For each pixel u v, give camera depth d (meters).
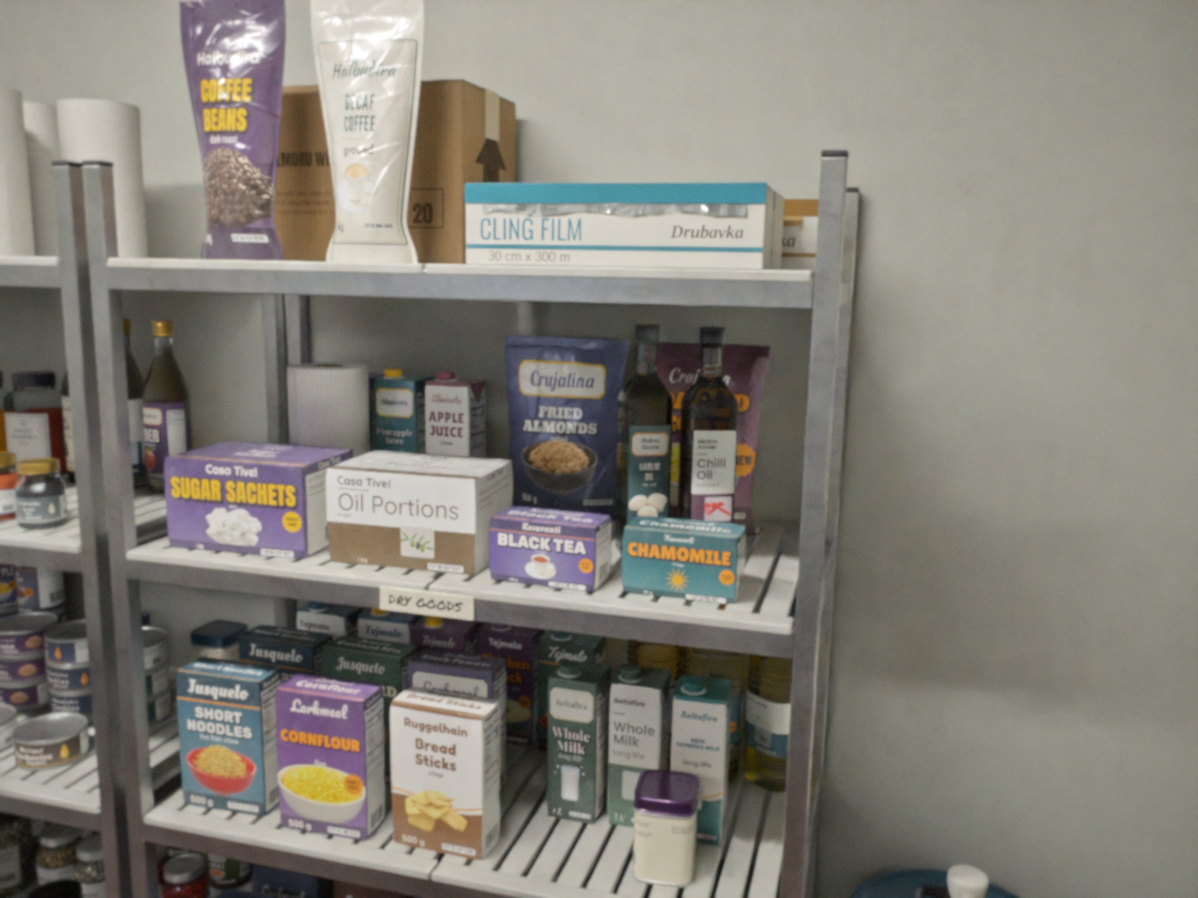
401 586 1.172
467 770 1.234
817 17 1.364
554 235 1.097
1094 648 1.398
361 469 1.222
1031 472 1.384
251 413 1.715
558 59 1.471
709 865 1.253
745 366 1.366
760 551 1.331
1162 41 1.258
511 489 1.310
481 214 1.114
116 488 1.264
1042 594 1.406
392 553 1.222
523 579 1.171
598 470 1.443
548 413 1.445
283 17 1.220
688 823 1.194
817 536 1.028
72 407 1.262
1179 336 1.306
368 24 1.200
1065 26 1.285
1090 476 1.364
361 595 1.190
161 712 1.612
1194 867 1.409
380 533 1.221
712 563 1.111
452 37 1.510
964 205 1.352
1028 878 1.476
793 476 1.475
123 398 1.257
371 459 1.287
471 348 1.583
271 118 1.239
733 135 1.420
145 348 1.753
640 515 1.272
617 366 1.431
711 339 1.220
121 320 1.245
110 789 1.348
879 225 1.386
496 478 1.250
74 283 1.230
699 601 1.123
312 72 1.582
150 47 1.654
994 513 1.406
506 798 1.402
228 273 1.169
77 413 1.261
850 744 1.518
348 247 1.225
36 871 1.825
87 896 1.671
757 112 1.406
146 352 1.754
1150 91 1.270
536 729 1.569
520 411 1.458
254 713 1.317
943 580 1.440
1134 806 1.418
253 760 1.330
